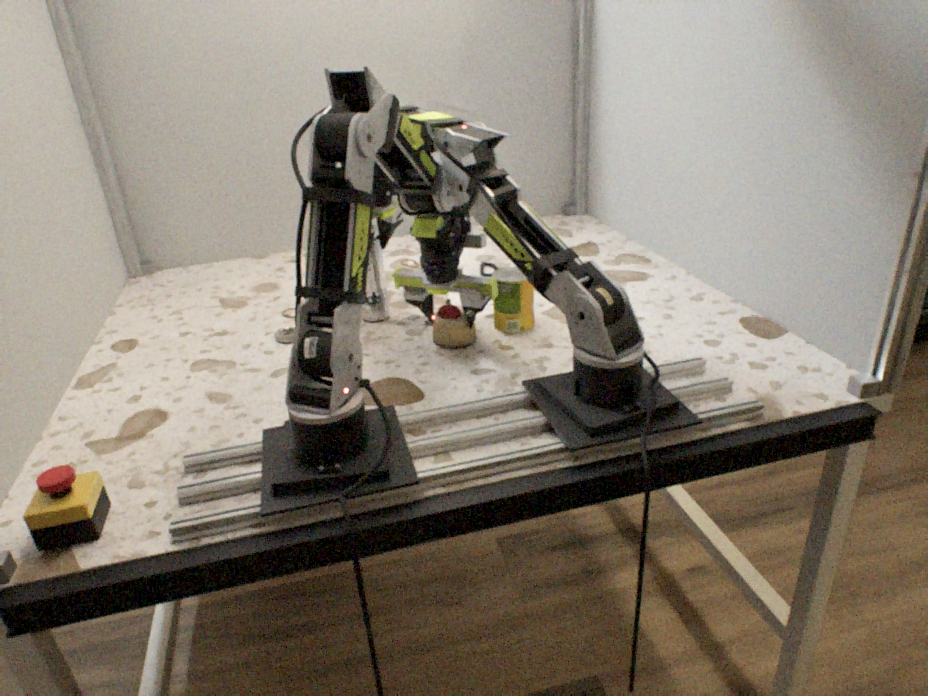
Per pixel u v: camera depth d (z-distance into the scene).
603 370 0.859
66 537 0.764
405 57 1.601
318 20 1.521
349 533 0.733
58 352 1.116
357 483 0.764
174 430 0.983
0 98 1.057
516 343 1.165
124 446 0.953
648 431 0.854
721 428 0.894
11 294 0.979
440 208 1.002
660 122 1.418
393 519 0.780
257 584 1.685
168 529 0.755
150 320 1.374
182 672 1.464
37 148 1.177
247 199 1.651
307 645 1.508
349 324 0.799
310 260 0.804
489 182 0.950
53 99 1.303
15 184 1.059
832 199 0.994
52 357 1.088
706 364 1.053
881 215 0.914
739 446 0.865
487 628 1.517
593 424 0.850
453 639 1.496
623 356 0.861
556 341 1.161
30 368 1.000
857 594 1.530
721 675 1.371
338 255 0.825
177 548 0.755
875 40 0.875
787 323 1.138
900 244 0.858
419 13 1.567
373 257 1.230
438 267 1.065
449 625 1.532
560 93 1.732
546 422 0.910
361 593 0.773
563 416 0.898
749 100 1.134
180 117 1.536
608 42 1.577
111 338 1.304
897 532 1.694
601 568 1.656
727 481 1.920
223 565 0.744
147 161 1.558
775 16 1.041
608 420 0.856
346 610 1.591
